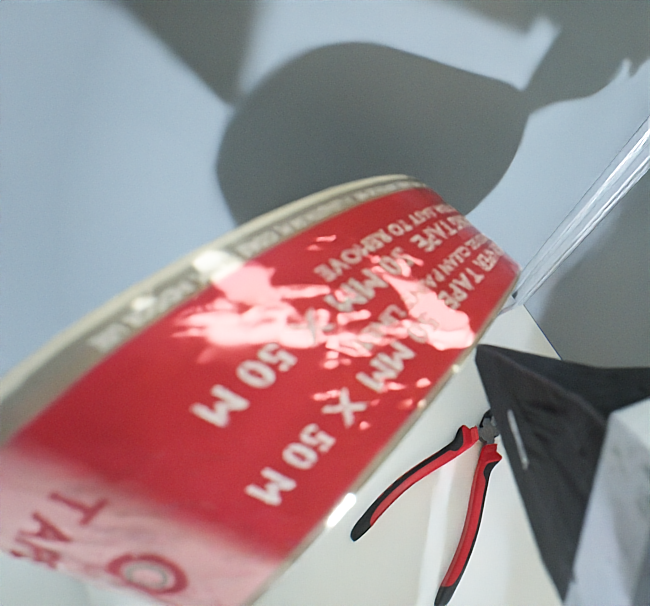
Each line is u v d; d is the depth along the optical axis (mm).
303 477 50
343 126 113
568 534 51
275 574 50
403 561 249
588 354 440
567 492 52
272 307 52
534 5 123
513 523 309
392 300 63
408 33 102
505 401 74
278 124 100
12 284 89
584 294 418
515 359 77
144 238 101
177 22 70
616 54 181
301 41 87
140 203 93
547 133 201
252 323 51
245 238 53
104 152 80
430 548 263
